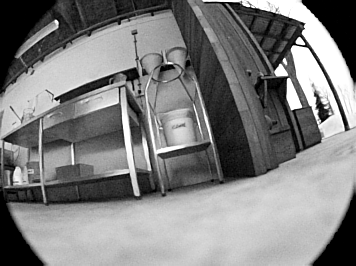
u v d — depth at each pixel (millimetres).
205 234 229
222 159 1555
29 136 1433
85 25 2049
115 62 2048
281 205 243
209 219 309
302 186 296
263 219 215
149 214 486
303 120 1794
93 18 2082
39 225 321
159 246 211
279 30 2549
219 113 1325
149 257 173
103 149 1774
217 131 1532
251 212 272
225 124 1228
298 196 246
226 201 443
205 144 1109
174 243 215
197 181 1652
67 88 2016
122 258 172
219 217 305
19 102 2091
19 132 1240
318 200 177
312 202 184
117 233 299
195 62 1733
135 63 2017
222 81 1053
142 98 1887
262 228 183
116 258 171
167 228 304
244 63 1921
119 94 1195
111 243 235
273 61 3733
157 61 1719
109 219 462
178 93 1878
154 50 2053
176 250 188
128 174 1175
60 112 1129
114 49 2115
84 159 1758
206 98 1672
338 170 252
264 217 221
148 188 1658
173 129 1164
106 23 2261
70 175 1195
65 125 1207
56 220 430
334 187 182
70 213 616
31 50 1998
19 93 2152
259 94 1773
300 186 304
